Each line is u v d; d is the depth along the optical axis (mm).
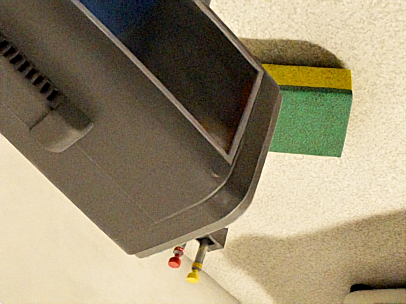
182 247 394
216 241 412
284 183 425
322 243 453
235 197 161
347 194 397
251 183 165
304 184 415
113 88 162
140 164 170
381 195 380
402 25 283
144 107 161
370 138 350
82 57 162
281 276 519
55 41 163
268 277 531
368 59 310
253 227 484
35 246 470
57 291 461
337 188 399
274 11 327
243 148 172
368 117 339
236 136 173
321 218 431
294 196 430
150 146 164
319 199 417
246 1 333
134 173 174
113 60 162
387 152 350
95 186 190
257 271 532
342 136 325
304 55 336
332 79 315
